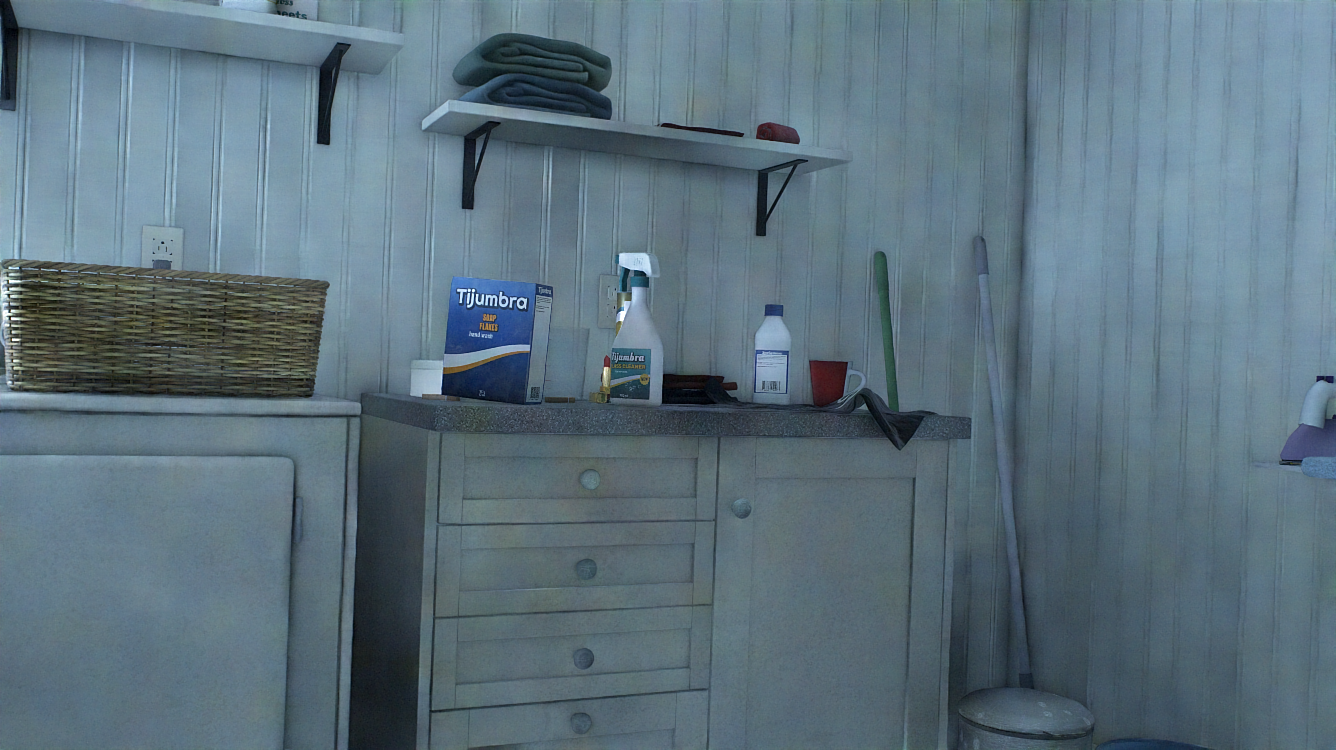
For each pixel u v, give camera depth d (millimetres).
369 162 2389
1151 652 2629
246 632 1589
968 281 2990
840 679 2175
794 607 2134
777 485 2117
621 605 1990
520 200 2517
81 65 2178
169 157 2240
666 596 2024
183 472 1555
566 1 2553
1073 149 2901
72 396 1522
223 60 2276
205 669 1569
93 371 1582
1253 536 2404
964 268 2984
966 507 2995
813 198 2806
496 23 2492
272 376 1693
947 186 2961
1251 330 2426
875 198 2875
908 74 2910
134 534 1532
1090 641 2794
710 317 2700
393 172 2409
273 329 1687
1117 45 2784
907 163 2912
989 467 3022
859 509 2187
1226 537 2463
